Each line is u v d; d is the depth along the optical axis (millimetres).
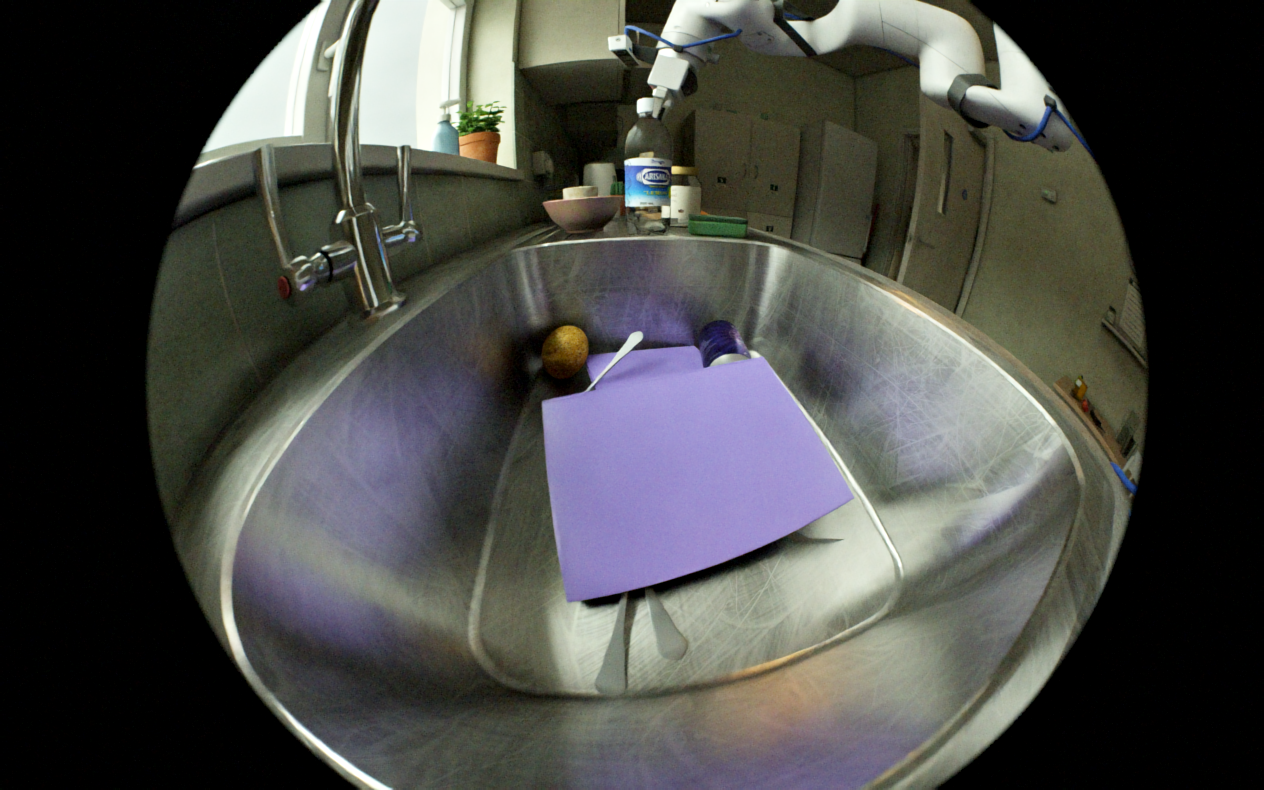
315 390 76
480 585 160
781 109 1684
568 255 350
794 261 331
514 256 320
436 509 145
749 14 135
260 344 82
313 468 64
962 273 1147
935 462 145
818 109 1642
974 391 115
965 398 122
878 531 186
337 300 166
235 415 55
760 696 71
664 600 164
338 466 79
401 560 101
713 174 1797
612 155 1913
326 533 61
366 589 70
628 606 160
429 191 288
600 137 1500
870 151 1398
